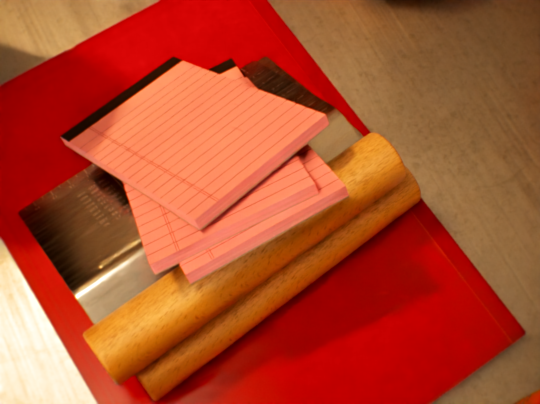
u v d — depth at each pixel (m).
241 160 0.374
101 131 0.436
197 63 0.477
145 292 0.378
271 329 0.422
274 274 0.404
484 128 0.480
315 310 0.426
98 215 0.415
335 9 0.507
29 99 0.466
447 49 0.499
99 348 0.364
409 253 0.439
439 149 0.475
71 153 0.455
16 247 0.434
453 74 0.493
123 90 0.469
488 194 0.465
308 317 0.425
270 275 0.391
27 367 0.424
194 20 0.487
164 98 0.440
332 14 0.506
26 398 0.418
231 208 0.366
